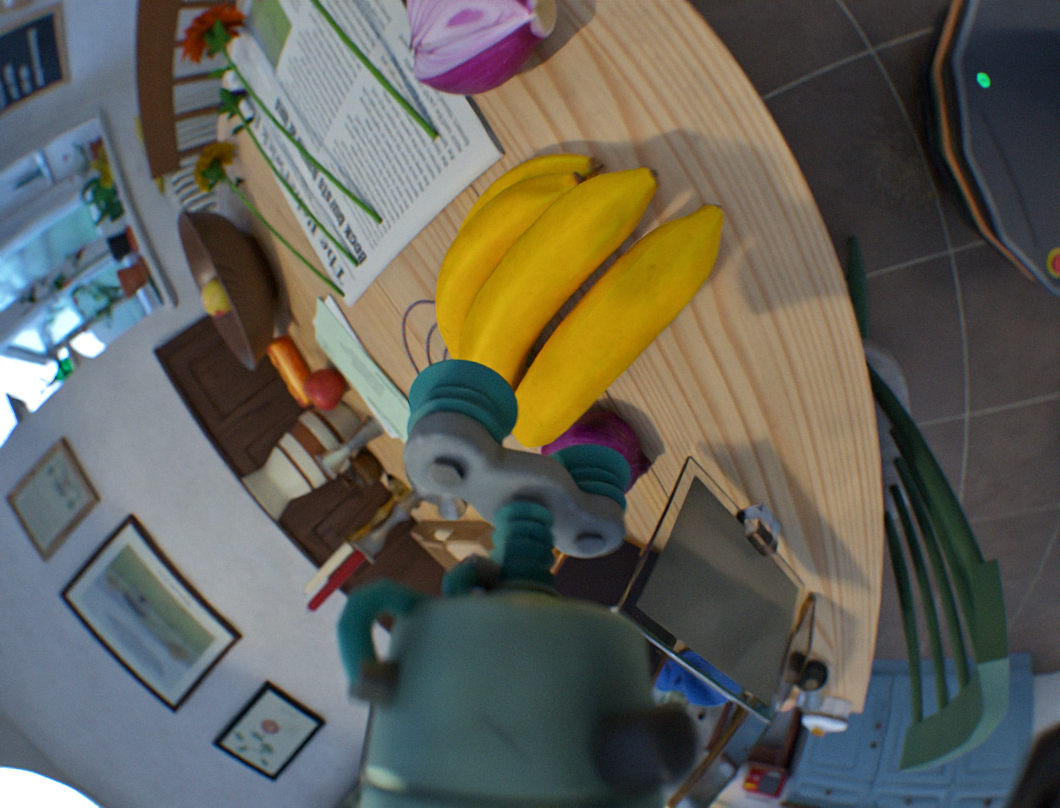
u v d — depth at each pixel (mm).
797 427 193
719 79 108
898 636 1093
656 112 133
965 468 627
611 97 137
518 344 165
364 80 182
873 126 403
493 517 93
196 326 833
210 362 866
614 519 101
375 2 133
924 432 680
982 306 435
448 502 502
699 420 233
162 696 549
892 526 429
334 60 178
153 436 740
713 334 192
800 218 129
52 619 360
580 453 115
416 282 302
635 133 145
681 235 126
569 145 165
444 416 86
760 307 167
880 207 496
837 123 447
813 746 1125
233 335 547
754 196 135
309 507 1024
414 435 83
